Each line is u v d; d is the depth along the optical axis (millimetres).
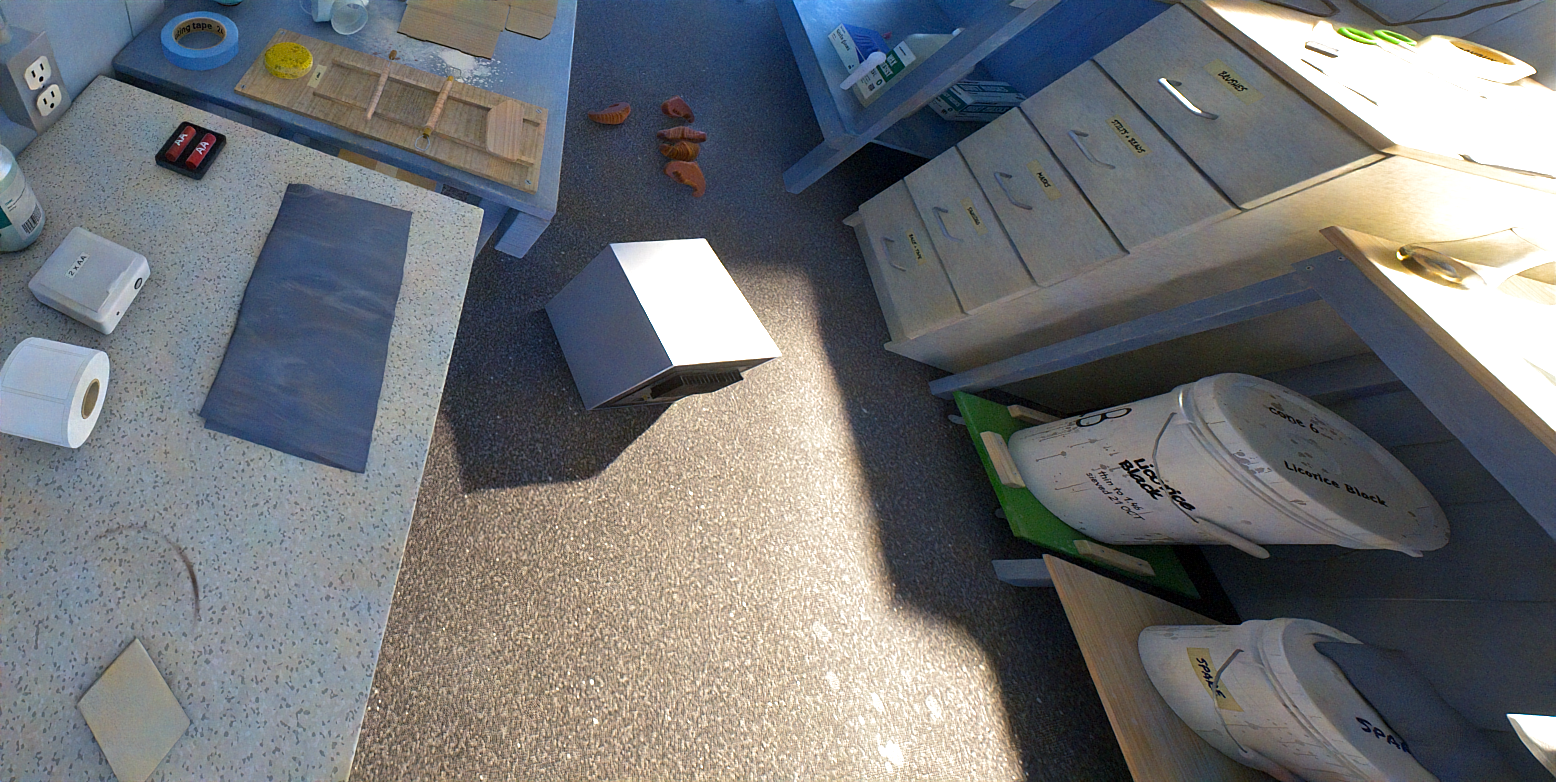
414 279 529
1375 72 845
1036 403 1338
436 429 1263
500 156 615
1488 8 932
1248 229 888
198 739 315
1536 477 609
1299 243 870
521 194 604
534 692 961
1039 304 1149
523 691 961
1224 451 872
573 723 934
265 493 404
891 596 1065
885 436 1276
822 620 1038
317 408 442
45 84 550
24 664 333
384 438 432
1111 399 1238
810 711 949
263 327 488
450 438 1250
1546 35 869
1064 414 1321
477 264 1564
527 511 1155
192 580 366
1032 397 1332
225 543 381
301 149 636
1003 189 1223
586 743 917
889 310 1482
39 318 488
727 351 1044
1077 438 1067
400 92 698
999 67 1810
